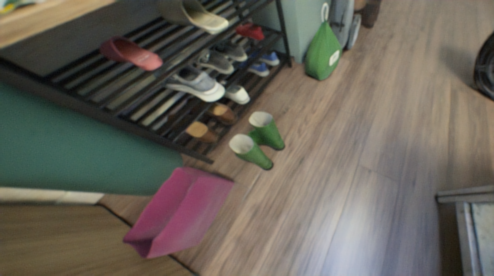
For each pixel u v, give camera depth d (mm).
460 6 1458
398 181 653
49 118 333
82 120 389
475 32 1242
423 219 586
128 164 468
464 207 487
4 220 357
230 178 642
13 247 317
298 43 867
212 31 492
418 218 588
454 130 784
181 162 656
